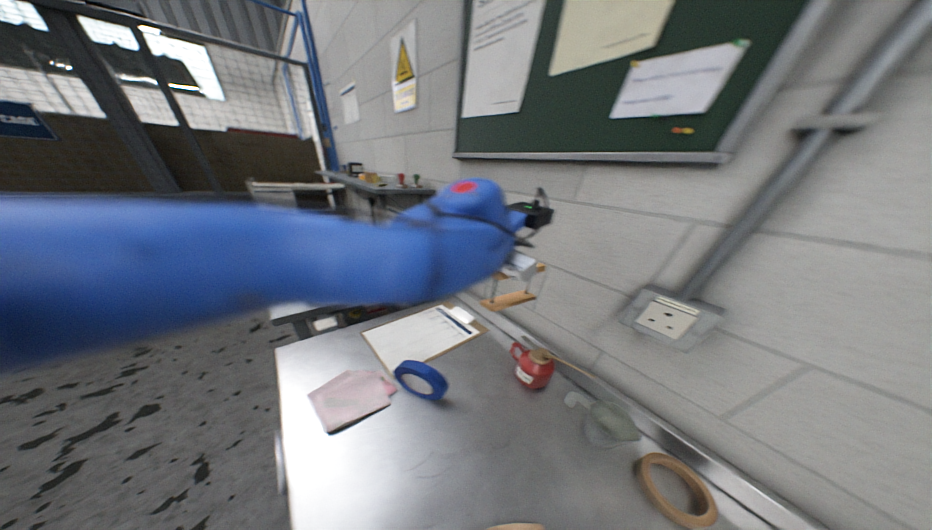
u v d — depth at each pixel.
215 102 3.321
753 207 0.289
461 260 0.165
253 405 1.147
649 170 0.372
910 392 0.255
